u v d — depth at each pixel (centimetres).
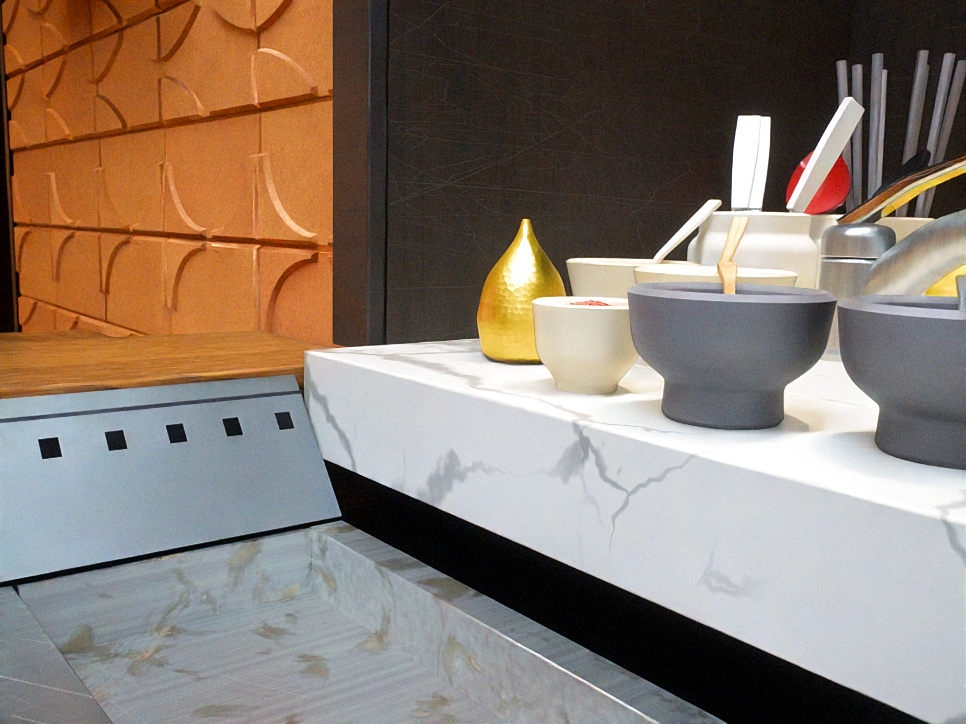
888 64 82.2
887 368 30.8
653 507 34.3
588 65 66.3
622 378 47.8
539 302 42.9
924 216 75.0
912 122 70.5
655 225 72.6
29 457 45.0
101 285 105.6
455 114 60.0
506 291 50.7
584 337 41.7
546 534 39.1
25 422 45.8
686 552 33.2
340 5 57.9
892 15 81.6
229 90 75.0
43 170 122.2
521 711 37.2
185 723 37.4
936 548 26.2
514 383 45.5
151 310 94.2
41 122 119.6
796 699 37.7
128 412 48.7
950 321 29.1
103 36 100.0
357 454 50.9
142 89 91.6
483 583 53.5
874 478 29.7
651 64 70.0
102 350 59.9
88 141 106.9
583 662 35.6
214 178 79.7
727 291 39.6
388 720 37.9
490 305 51.2
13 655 35.2
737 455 32.2
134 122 92.9
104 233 104.4
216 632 45.5
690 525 33.0
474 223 62.0
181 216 85.0
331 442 53.1
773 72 78.7
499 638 37.9
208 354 59.3
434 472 45.2
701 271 53.7
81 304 113.2
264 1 69.2
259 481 50.3
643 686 33.9
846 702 35.9
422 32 57.8
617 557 35.9
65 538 43.9
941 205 79.4
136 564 44.7
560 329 42.0
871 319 31.0
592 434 36.5
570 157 66.4
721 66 74.7
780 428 36.7
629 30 68.2
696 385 36.3
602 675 34.6
